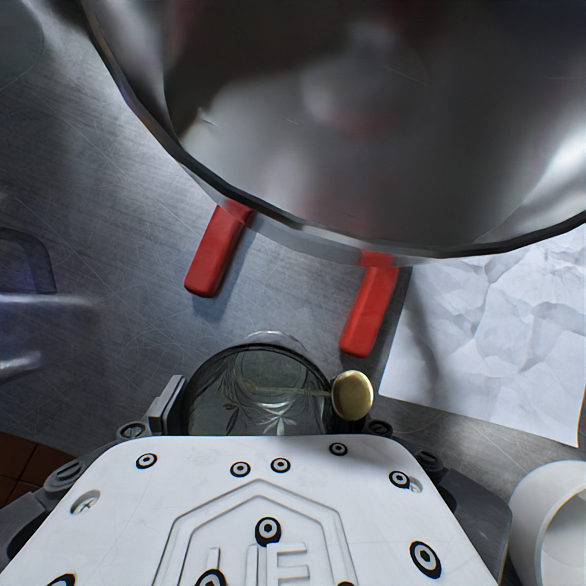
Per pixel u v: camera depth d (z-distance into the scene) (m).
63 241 0.263
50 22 0.274
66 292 0.260
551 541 0.253
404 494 0.067
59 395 0.254
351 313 0.252
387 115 0.077
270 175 0.069
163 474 0.068
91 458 0.094
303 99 0.076
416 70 0.078
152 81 0.061
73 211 0.265
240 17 0.072
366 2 0.077
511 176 0.070
